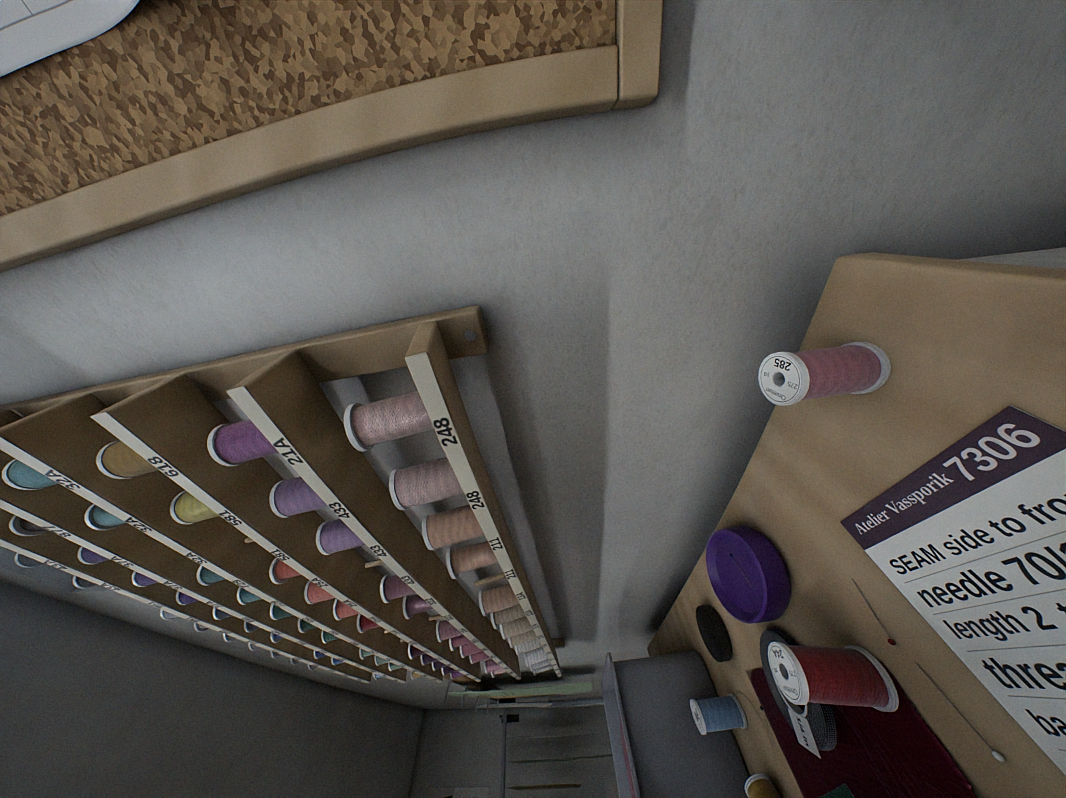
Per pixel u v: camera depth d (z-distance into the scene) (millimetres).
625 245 160
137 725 569
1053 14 100
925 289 101
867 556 136
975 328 89
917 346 107
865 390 128
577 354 201
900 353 113
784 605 191
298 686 981
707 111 123
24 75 93
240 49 96
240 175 117
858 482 139
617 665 357
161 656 636
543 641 389
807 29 105
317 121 109
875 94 117
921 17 102
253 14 91
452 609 316
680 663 344
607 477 280
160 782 583
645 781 263
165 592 308
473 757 1560
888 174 137
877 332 122
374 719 1323
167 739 612
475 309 166
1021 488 81
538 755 1536
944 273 95
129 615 551
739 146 131
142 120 105
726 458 273
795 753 193
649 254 163
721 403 231
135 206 120
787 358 128
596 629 611
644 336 194
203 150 111
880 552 129
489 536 199
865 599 138
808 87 117
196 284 158
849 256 130
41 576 437
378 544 207
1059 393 73
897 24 103
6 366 182
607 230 155
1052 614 76
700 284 173
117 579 269
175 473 155
